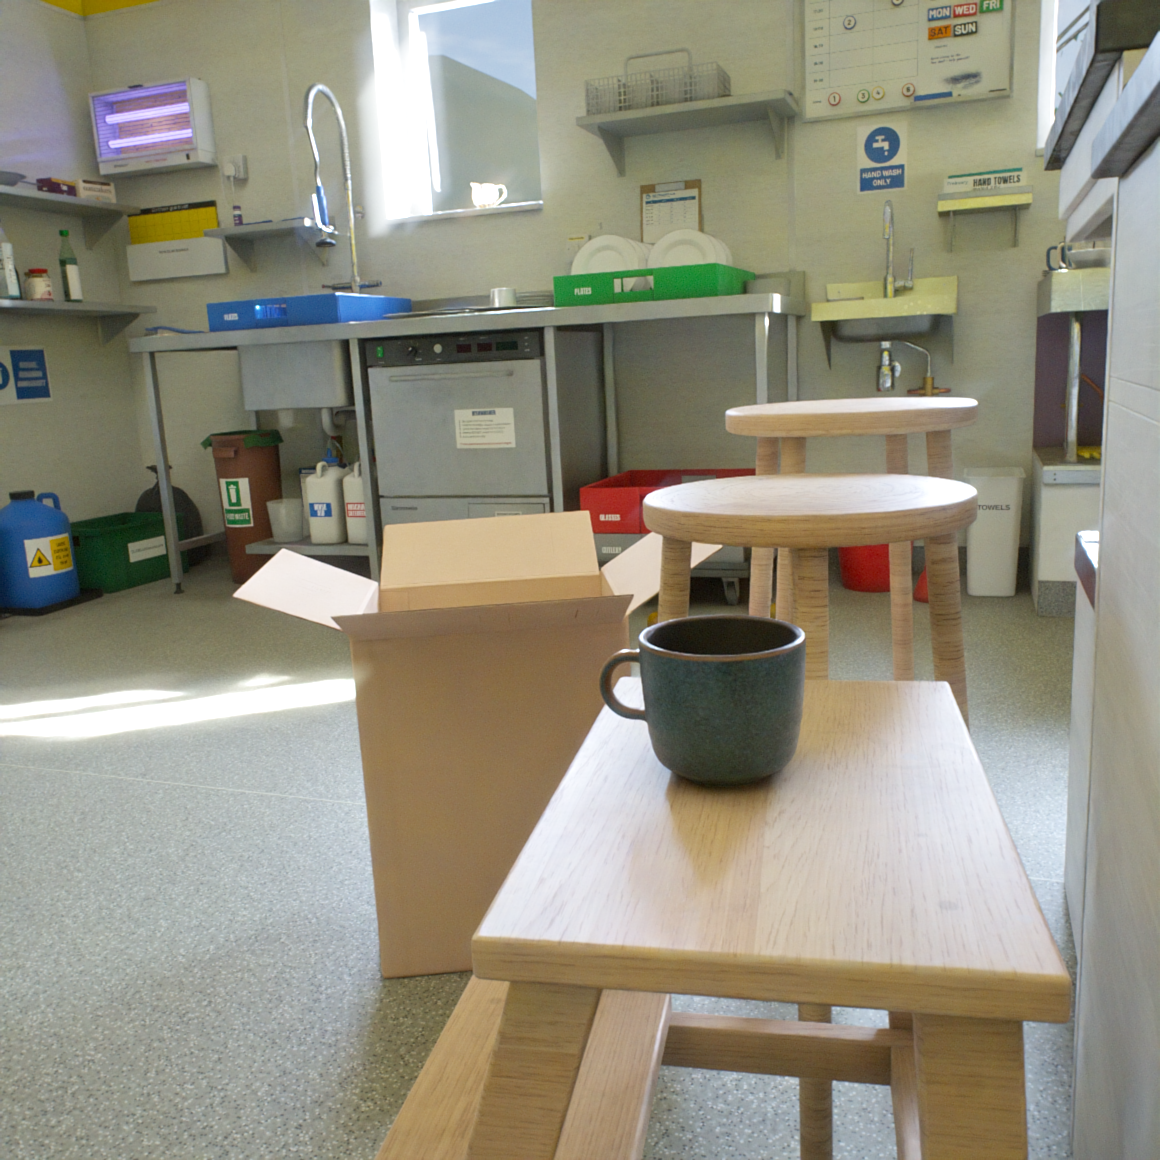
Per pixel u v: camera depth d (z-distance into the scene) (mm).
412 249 3891
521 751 1289
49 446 4056
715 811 597
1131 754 695
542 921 489
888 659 2578
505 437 3266
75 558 3911
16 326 3904
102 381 4296
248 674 2736
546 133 3634
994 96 3094
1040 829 1649
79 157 4162
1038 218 3179
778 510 896
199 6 3983
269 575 1358
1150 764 624
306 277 4062
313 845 1725
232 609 3513
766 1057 834
